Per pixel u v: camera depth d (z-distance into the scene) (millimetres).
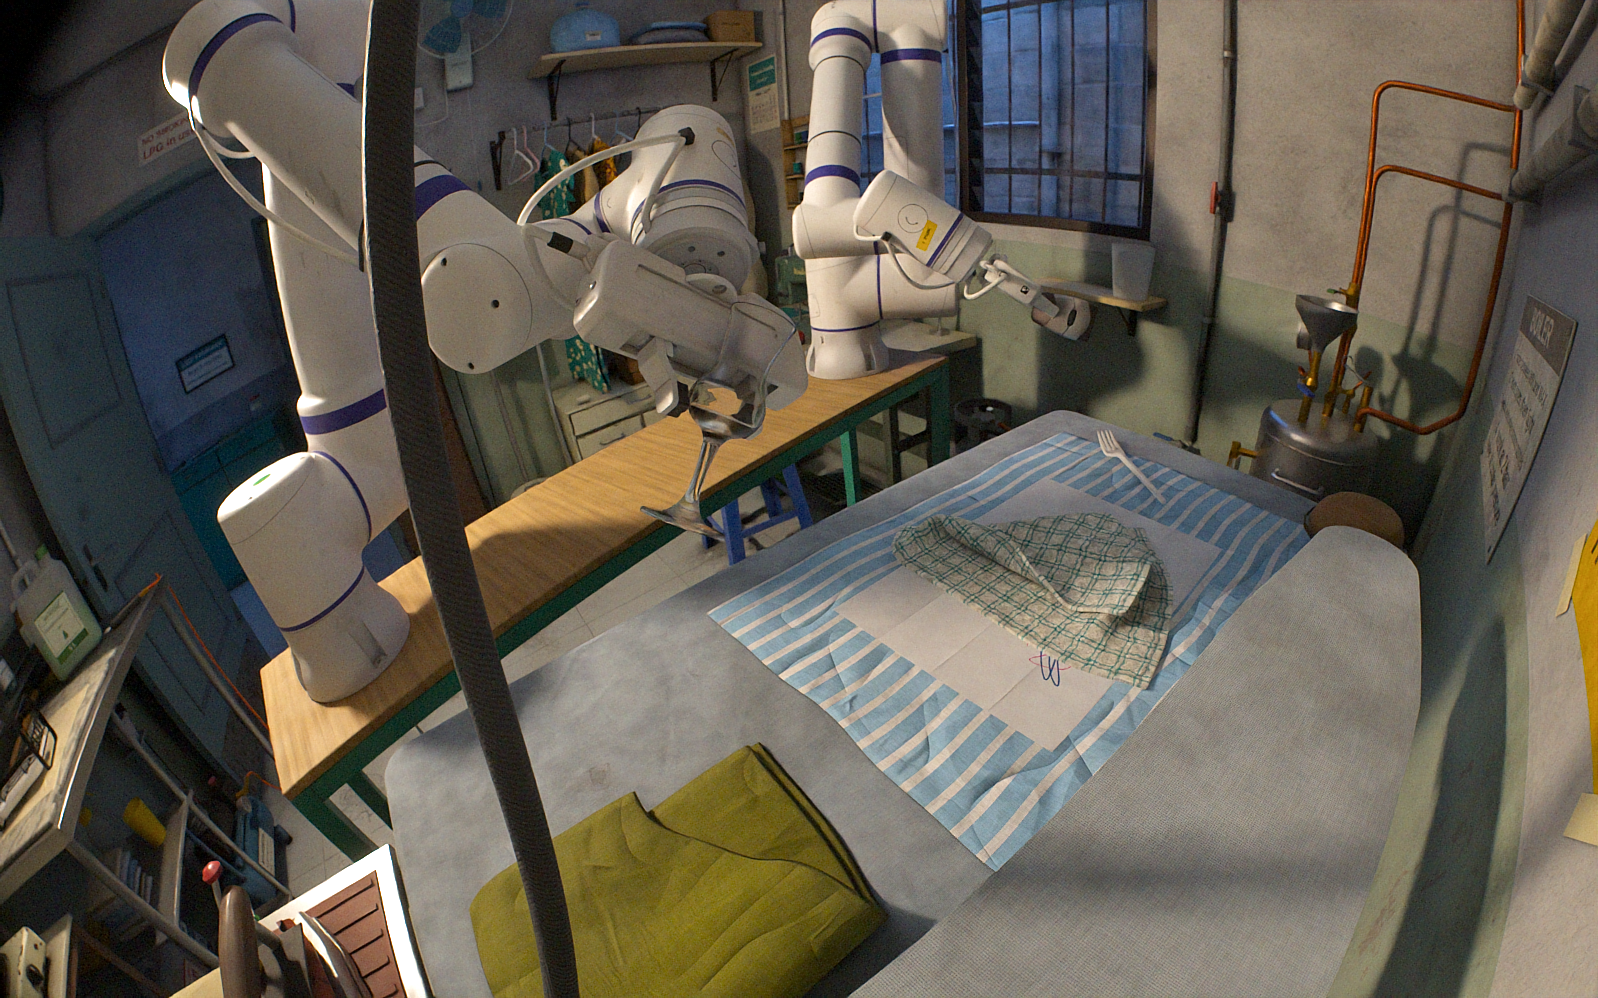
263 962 208
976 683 585
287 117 215
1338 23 785
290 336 444
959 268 823
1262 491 888
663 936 351
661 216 383
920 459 2567
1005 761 508
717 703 569
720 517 2527
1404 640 255
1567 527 243
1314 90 922
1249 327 1351
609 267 319
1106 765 214
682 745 525
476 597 182
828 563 754
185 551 1143
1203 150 1198
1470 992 129
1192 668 252
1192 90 1126
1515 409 462
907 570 739
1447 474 982
